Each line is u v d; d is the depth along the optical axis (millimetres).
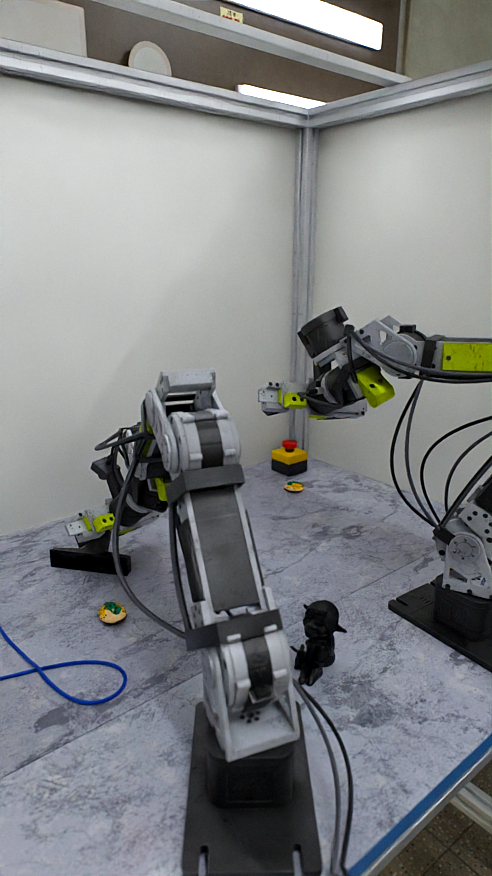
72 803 592
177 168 1221
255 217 1379
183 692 744
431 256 1226
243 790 569
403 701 730
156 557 1080
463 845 1483
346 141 1337
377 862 591
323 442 1583
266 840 544
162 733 680
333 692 745
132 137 1144
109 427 1263
